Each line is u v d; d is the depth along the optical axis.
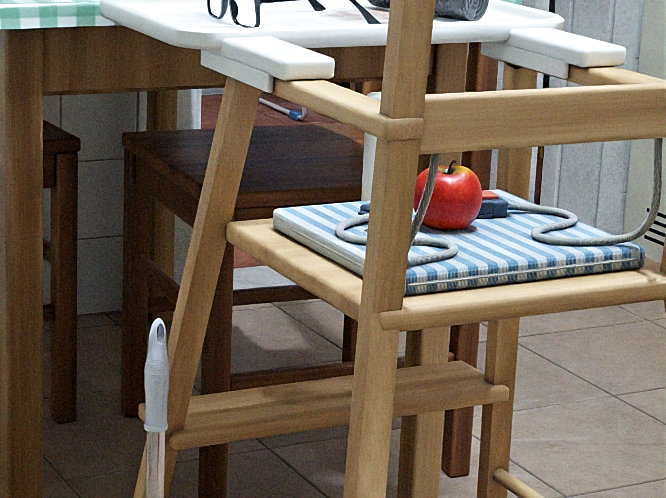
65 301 2.651
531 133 1.498
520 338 3.228
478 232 1.676
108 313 3.263
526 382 2.991
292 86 1.566
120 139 3.190
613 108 1.532
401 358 2.487
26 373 2.047
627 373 3.061
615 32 3.651
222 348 2.351
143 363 2.728
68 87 1.990
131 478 2.508
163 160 2.472
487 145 1.479
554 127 1.507
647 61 3.660
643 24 3.662
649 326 3.337
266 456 2.612
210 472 2.393
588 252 1.623
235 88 1.697
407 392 1.992
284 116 5.237
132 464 2.559
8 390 2.043
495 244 1.635
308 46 1.724
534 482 2.561
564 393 2.945
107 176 3.197
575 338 3.243
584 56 1.718
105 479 2.501
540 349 3.170
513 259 1.586
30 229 2.002
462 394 1.996
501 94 1.474
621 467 2.633
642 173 3.707
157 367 1.691
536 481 2.565
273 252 1.664
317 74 1.581
